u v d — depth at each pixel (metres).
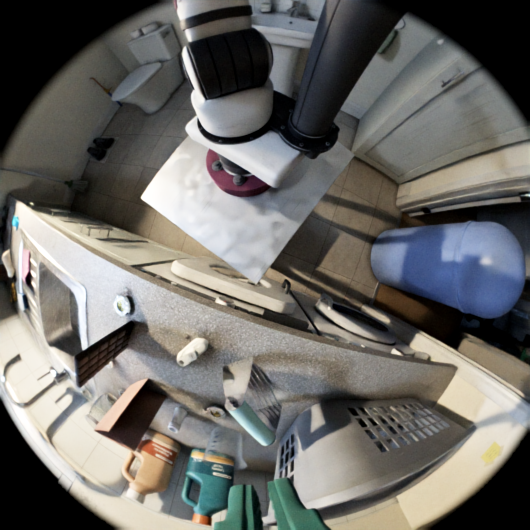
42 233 0.256
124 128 0.966
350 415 0.299
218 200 0.389
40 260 0.265
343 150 0.385
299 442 0.276
